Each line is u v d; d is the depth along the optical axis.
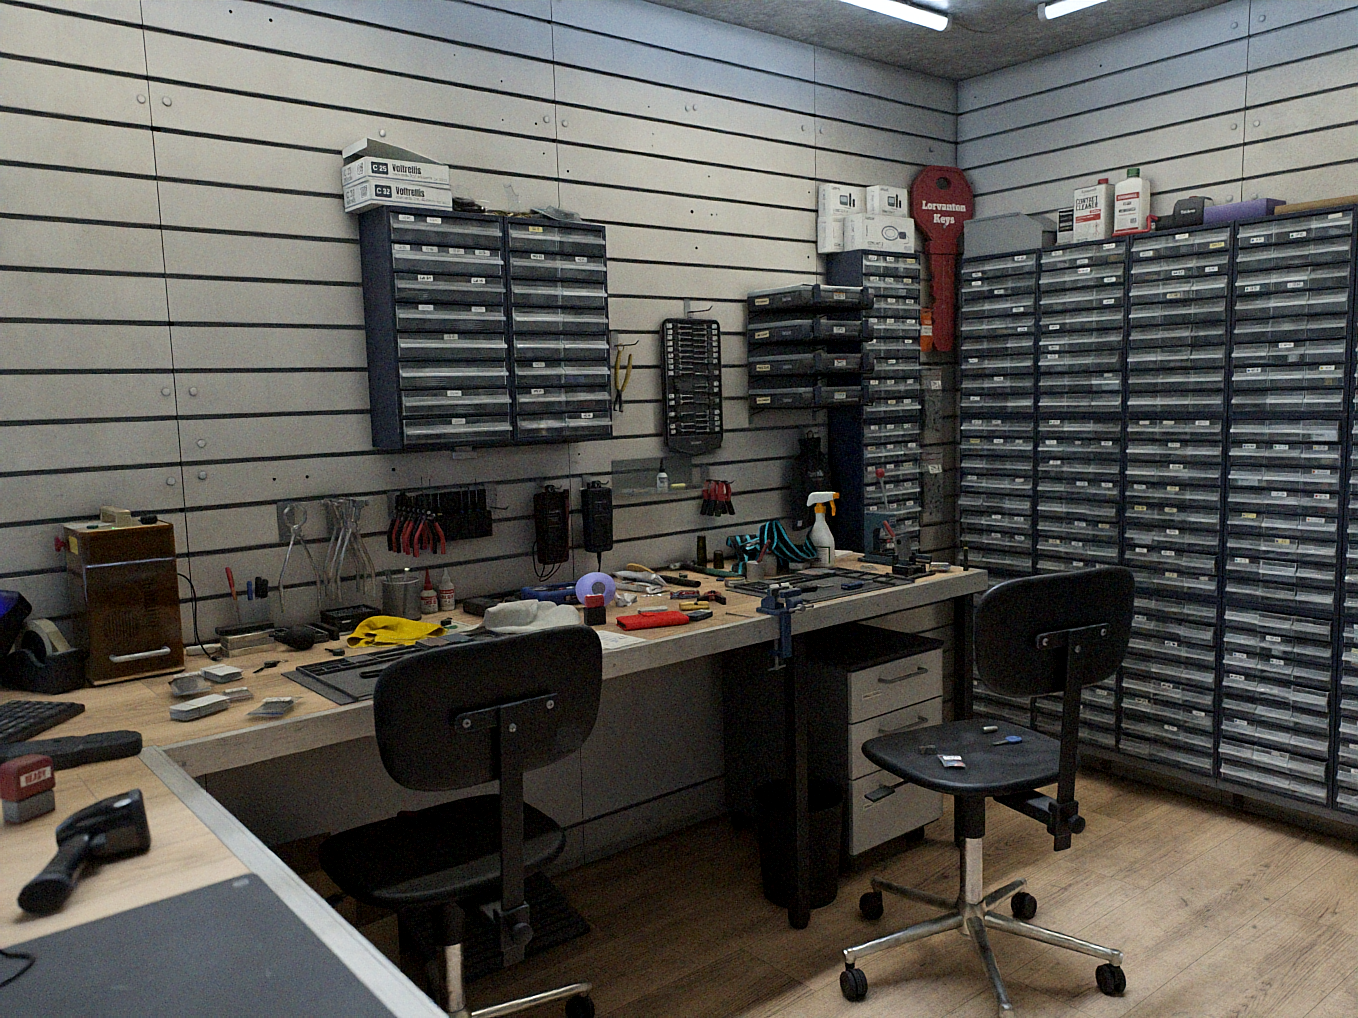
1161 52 3.323
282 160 2.399
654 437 3.124
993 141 3.799
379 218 2.425
